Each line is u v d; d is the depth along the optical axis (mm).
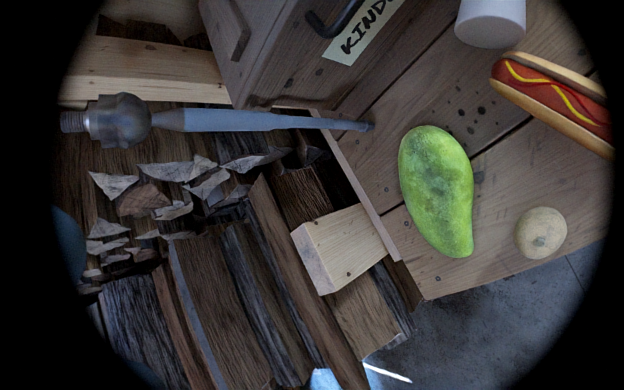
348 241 301
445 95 240
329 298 310
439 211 208
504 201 210
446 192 202
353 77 298
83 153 379
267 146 379
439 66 240
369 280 336
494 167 214
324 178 425
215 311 351
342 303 311
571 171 167
